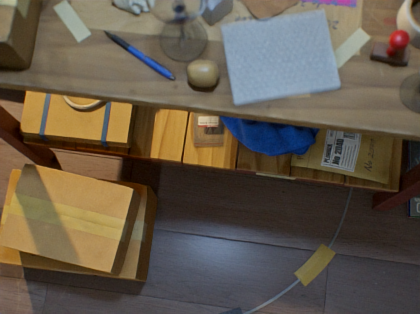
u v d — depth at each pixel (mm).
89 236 1395
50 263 1521
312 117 944
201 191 1792
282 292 1724
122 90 956
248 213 1777
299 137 1475
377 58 955
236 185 1795
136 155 1519
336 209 1777
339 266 1741
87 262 1382
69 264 1520
